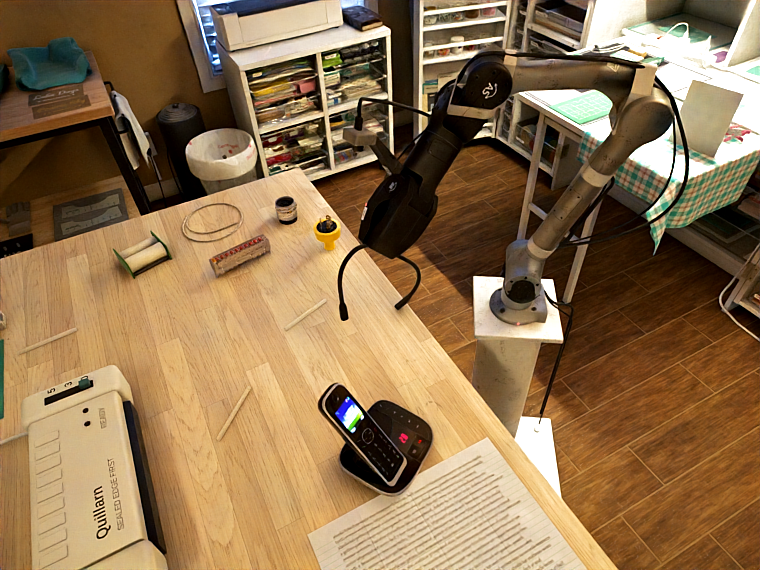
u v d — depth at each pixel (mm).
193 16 2415
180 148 2537
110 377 811
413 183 791
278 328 964
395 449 731
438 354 903
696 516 1555
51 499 681
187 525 718
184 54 2503
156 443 810
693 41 2122
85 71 2050
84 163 2596
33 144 2443
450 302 2215
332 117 2686
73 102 1933
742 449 1694
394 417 786
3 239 2322
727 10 2206
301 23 2396
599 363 1956
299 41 2401
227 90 2698
